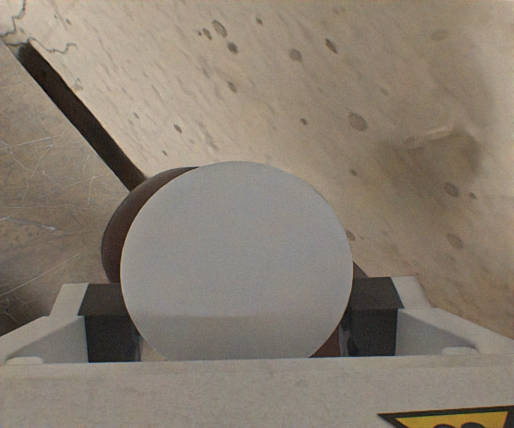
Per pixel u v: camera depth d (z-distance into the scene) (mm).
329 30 382
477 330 145
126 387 114
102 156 674
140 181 655
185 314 145
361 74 387
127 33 511
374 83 385
